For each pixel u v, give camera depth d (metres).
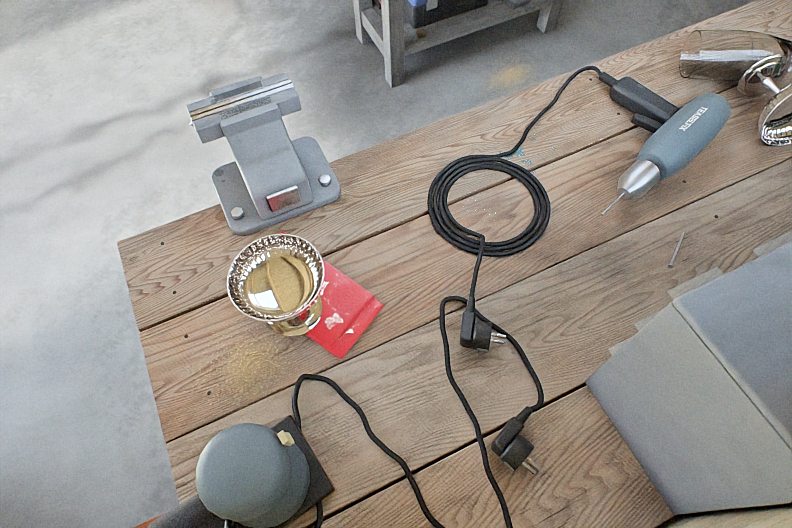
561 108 0.836
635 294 0.674
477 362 0.635
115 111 2.100
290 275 0.612
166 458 1.446
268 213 0.719
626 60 0.886
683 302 0.408
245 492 0.448
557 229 0.725
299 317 0.650
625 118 0.823
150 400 1.525
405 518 0.553
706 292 0.411
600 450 0.582
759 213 0.730
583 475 0.570
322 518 0.551
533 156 0.790
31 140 2.033
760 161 0.774
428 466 0.614
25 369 1.581
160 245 0.727
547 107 0.829
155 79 2.185
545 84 0.864
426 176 0.776
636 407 0.530
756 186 0.752
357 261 0.707
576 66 2.166
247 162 0.698
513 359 0.635
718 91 0.847
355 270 0.701
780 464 0.376
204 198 1.879
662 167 0.714
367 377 0.629
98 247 1.787
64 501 1.399
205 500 0.450
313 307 0.658
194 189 1.900
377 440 0.586
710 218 0.728
